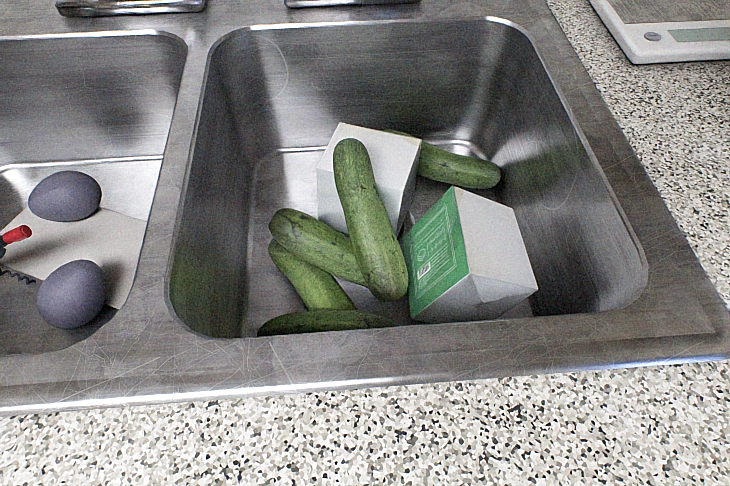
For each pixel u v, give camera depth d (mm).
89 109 583
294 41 537
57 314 458
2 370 293
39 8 544
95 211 586
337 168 461
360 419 278
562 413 280
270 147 642
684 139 419
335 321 404
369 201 447
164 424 277
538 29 517
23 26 522
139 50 531
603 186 388
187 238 376
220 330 432
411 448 269
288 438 272
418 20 531
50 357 298
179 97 449
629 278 356
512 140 563
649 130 426
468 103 617
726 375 294
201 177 424
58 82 553
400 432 274
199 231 405
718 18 500
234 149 547
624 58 490
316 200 601
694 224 363
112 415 280
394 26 533
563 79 465
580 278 425
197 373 292
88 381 289
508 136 574
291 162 641
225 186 496
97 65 541
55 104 574
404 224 579
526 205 530
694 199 378
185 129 423
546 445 270
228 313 461
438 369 292
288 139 641
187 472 262
